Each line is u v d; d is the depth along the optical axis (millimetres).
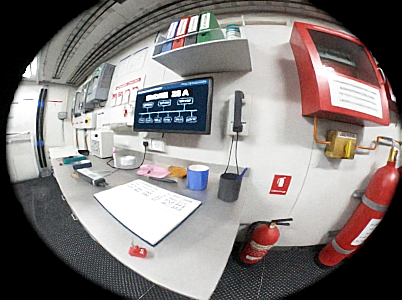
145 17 489
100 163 645
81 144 1549
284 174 562
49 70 654
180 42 381
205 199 391
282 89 513
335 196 438
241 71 573
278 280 275
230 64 508
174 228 234
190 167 497
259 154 603
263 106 565
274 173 582
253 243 464
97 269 240
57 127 1441
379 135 272
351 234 220
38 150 1009
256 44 504
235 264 512
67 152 1197
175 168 643
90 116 1138
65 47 443
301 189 529
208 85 539
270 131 569
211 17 314
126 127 929
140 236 187
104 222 199
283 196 570
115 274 267
